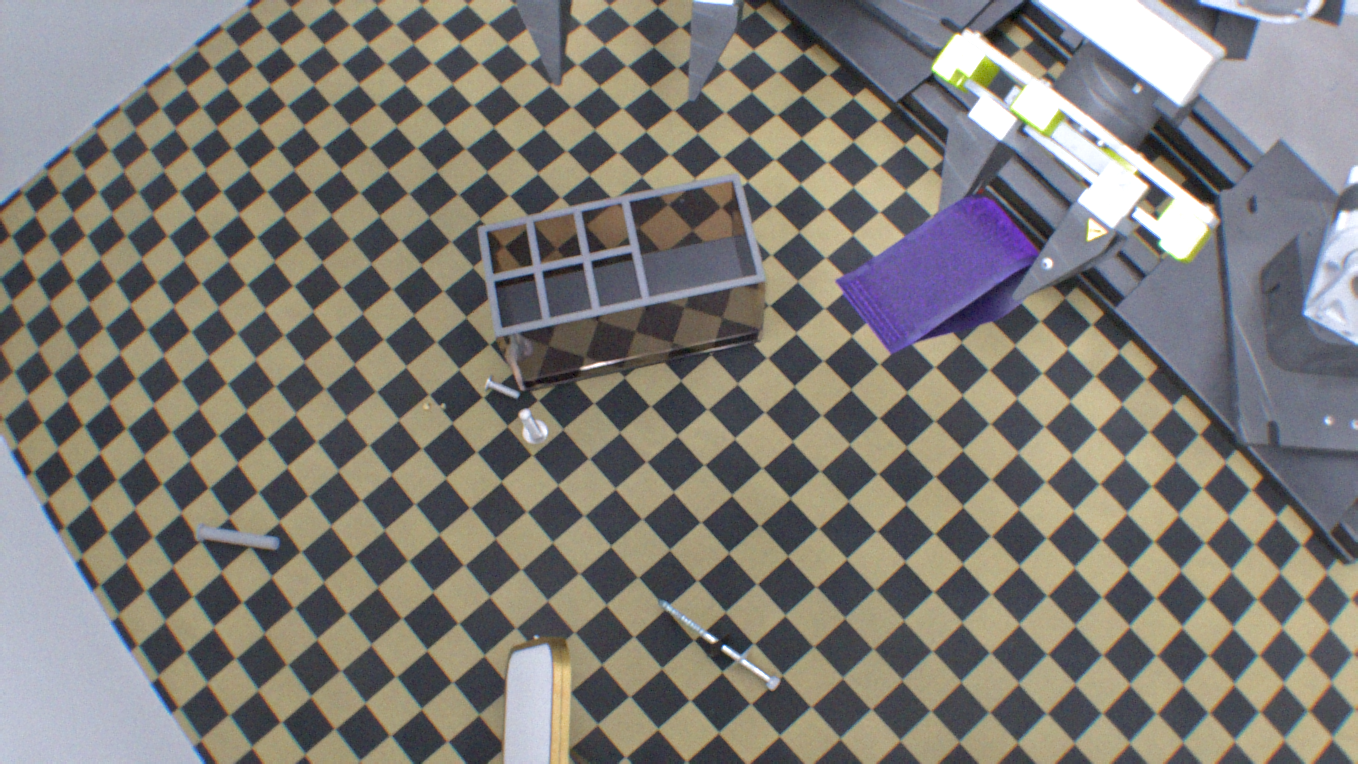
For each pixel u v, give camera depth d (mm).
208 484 715
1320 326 615
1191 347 682
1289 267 643
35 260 771
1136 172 540
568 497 709
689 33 812
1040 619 678
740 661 661
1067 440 713
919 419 719
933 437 715
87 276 765
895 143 781
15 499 678
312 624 686
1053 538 694
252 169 787
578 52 809
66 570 679
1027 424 717
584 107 795
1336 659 663
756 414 723
